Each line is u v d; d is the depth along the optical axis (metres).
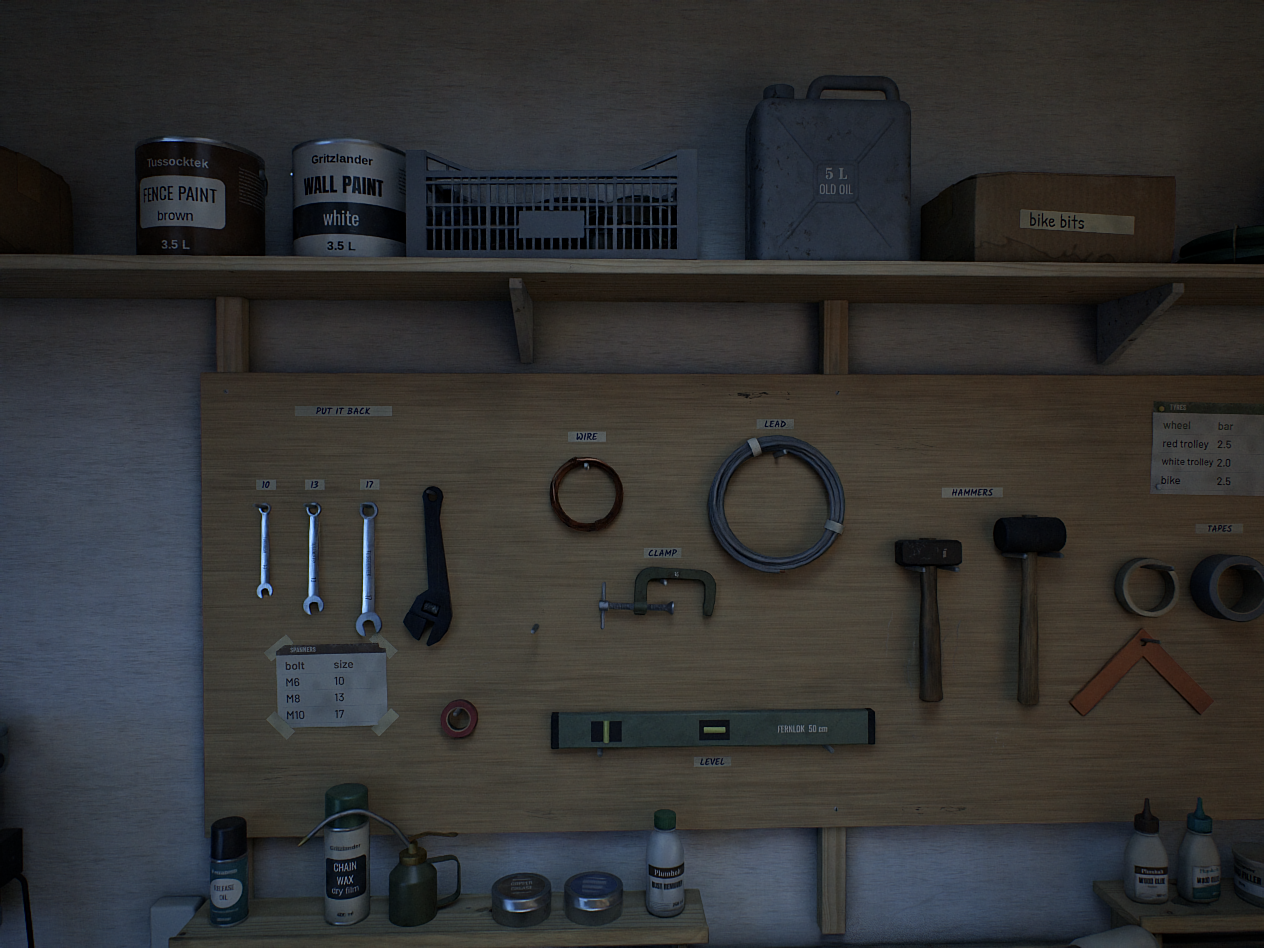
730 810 1.453
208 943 1.302
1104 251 1.286
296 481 1.415
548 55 1.465
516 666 1.435
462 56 1.459
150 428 1.449
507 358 1.470
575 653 1.438
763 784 1.454
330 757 1.425
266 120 1.448
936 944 1.500
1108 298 1.445
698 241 1.480
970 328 1.501
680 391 1.438
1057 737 1.473
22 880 1.367
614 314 1.476
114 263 1.208
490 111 1.462
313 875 1.472
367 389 1.417
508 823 1.438
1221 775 1.485
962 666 1.464
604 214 1.270
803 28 1.481
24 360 1.439
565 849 1.488
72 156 1.437
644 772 1.446
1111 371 1.512
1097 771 1.477
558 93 1.466
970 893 1.518
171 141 1.238
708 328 1.483
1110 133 1.505
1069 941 1.509
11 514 1.442
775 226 1.299
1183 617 1.478
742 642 1.449
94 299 1.442
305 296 1.422
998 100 1.496
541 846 1.486
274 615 1.418
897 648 1.459
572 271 1.234
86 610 1.450
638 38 1.470
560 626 1.436
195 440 1.452
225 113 1.445
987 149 1.497
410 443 1.422
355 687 1.423
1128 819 1.480
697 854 1.497
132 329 1.445
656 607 1.422
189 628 1.457
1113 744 1.477
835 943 1.510
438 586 1.409
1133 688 1.477
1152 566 1.437
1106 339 1.480
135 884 1.460
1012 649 1.467
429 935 1.315
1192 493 1.473
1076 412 1.465
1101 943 1.245
